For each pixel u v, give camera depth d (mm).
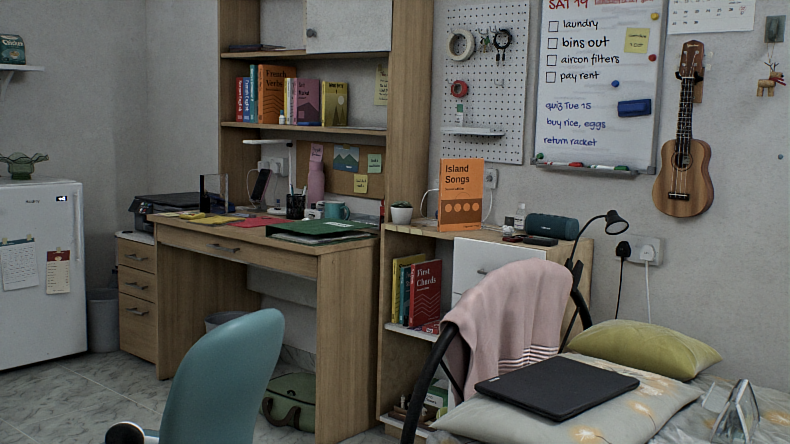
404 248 2907
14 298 3390
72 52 3960
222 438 1472
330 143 3375
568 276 2291
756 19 2231
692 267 2415
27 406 3106
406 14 2845
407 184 2960
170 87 4151
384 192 3196
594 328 2313
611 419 1695
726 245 2342
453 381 1944
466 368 2075
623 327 2266
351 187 3316
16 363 3429
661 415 1786
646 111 2441
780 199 2232
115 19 4114
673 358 2121
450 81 2925
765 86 2200
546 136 2696
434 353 1870
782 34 2184
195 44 3973
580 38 2580
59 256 3520
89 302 3720
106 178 4178
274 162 3604
